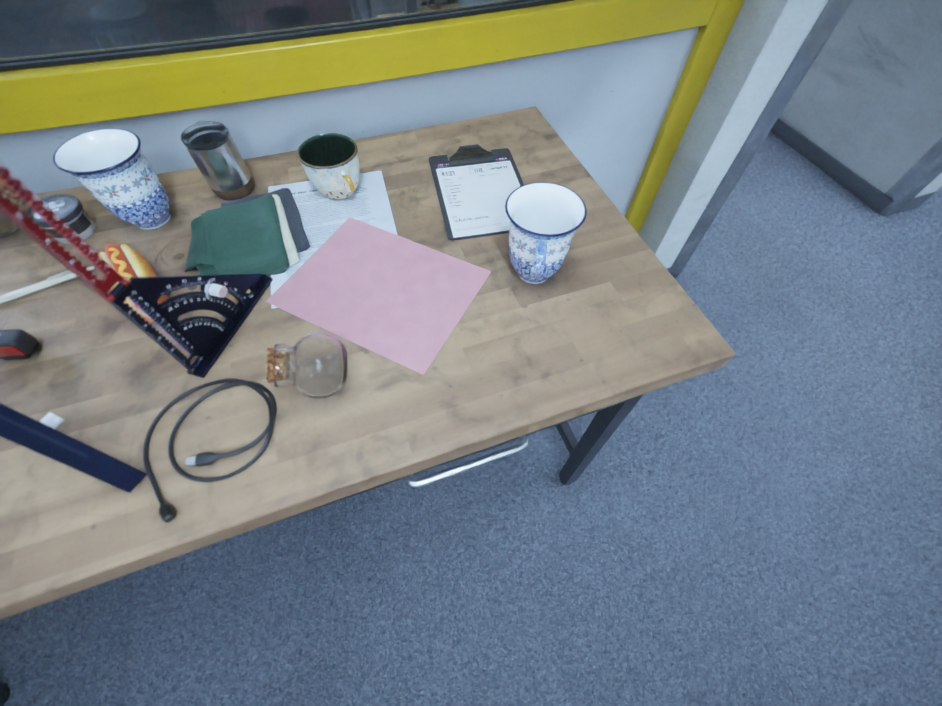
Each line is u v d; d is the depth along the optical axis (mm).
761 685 1046
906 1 1719
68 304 637
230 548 1191
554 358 596
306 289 657
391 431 535
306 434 532
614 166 1326
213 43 768
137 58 749
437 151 857
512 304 648
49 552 460
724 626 1108
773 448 1365
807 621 1118
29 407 548
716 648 1083
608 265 694
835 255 1830
